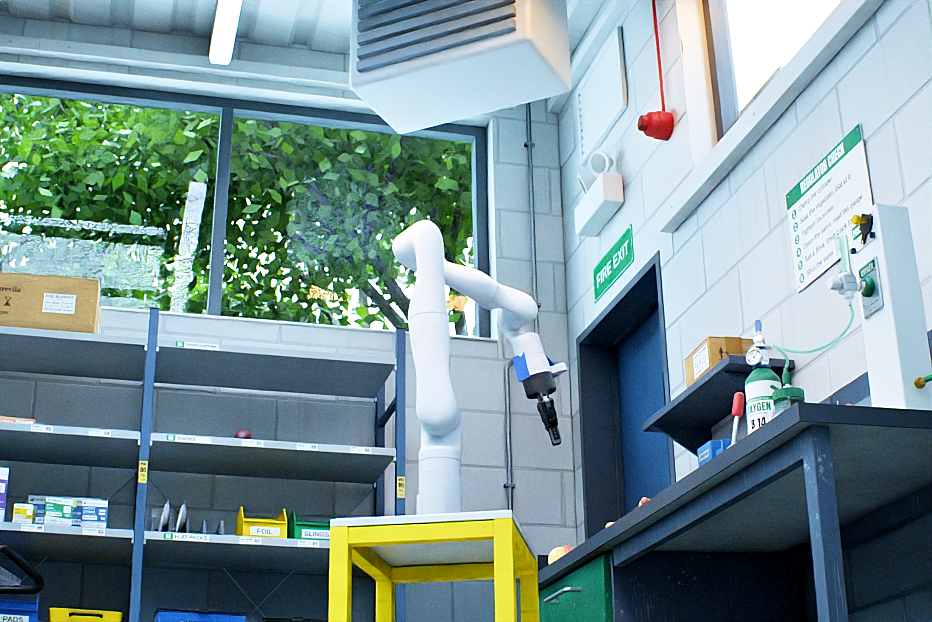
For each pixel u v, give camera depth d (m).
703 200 4.324
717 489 2.762
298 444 4.631
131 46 5.535
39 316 4.599
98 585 4.683
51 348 4.640
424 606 4.964
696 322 4.296
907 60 3.181
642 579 3.325
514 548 2.683
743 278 3.988
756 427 2.951
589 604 3.394
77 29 5.496
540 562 5.145
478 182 5.830
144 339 4.629
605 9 5.269
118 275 10.222
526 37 4.614
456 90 4.905
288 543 4.491
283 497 4.984
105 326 5.053
